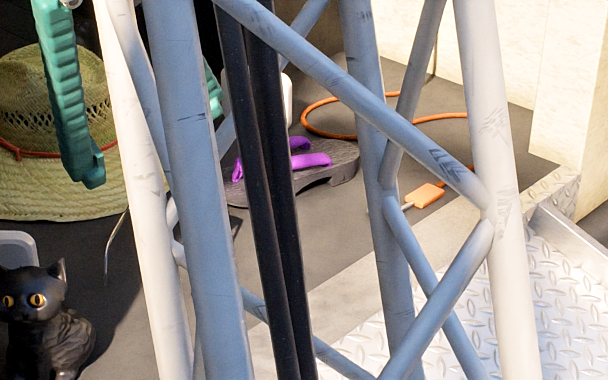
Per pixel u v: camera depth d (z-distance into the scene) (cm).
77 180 108.8
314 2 33.8
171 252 32.8
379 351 113.4
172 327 32.8
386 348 114.0
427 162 26.5
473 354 31.0
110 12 31.0
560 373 117.4
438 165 26.6
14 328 104.7
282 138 29.8
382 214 34.9
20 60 144.4
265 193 28.5
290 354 28.8
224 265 24.6
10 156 141.9
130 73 29.4
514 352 27.5
